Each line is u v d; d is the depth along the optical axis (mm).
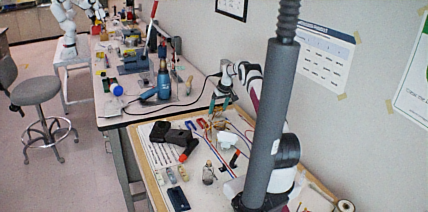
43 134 2073
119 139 1305
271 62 379
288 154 552
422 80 516
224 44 1440
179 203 779
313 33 832
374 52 633
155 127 1104
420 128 537
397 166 611
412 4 498
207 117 1246
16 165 1899
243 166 952
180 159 942
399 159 604
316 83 867
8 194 1613
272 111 412
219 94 1130
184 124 1183
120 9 6464
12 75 1773
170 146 1037
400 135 595
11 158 1965
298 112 982
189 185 855
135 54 1768
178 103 1404
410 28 519
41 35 5290
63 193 1720
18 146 2122
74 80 3497
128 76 1699
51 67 3933
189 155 994
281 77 381
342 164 807
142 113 1294
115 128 1209
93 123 2573
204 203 789
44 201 1624
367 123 694
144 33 2764
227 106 1351
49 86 1830
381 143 656
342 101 773
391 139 623
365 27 642
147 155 978
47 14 5141
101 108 1314
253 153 473
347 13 688
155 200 787
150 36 2062
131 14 3200
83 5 2537
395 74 585
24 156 2014
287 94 399
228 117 1255
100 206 1666
